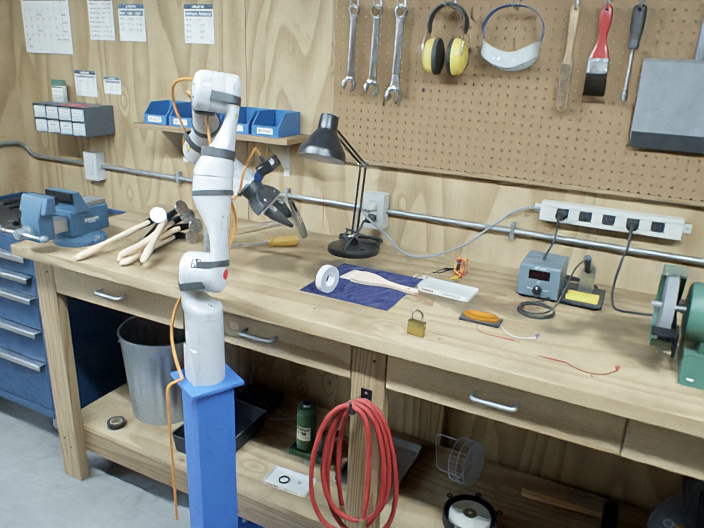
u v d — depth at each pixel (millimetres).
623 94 1525
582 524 1775
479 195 1844
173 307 1709
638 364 1295
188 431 1568
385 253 1947
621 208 1673
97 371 2417
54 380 2076
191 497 1647
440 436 2103
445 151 1829
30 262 2100
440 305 1560
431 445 2109
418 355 1332
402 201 1965
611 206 1683
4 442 2375
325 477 1542
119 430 2119
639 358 1321
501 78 1696
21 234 1748
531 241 1812
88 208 1894
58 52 2460
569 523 1777
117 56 2333
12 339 2286
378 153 1929
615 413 1168
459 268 1741
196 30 2135
